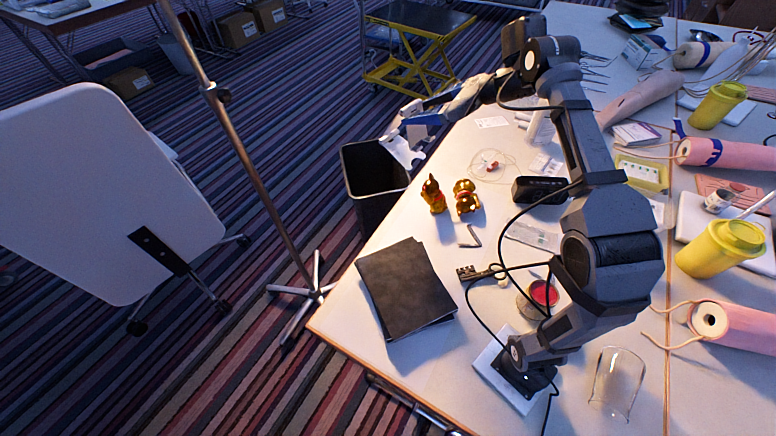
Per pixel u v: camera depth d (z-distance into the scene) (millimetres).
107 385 1322
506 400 621
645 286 336
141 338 1445
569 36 399
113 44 3389
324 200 1971
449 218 921
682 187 980
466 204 892
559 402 619
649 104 1221
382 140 744
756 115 1213
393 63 2908
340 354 1382
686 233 843
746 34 1681
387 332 686
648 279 332
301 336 1435
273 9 3662
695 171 1024
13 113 696
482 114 1259
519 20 451
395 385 650
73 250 936
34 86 3007
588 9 1967
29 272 1685
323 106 2664
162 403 1275
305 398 1275
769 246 811
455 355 679
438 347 690
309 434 1198
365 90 2817
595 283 327
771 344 615
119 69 3104
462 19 2180
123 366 1369
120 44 3441
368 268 769
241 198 1999
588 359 668
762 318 629
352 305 756
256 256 1717
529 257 831
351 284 792
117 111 841
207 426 1222
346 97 2748
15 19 2231
